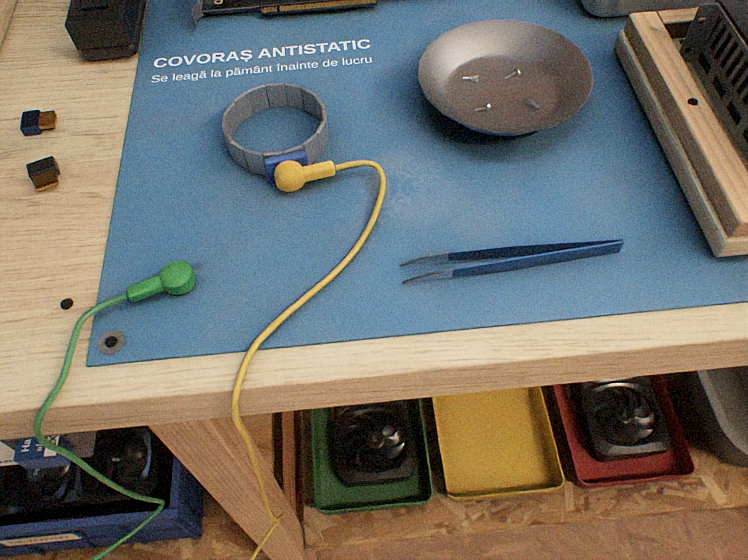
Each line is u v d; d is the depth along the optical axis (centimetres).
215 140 40.4
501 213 36.2
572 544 110.4
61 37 47.3
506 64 42.0
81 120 42.2
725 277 33.2
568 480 96.8
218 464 53.7
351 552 111.2
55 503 89.3
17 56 46.3
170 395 31.1
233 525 95.2
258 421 104.1
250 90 40.1
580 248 33.5
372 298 33.4
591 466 97.6
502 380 33.1
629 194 36.5
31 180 39.4
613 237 34.9
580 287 33.2
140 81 43.9
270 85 40.3
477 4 47.1
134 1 45.5
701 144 34.2
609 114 40.2
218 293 34.0
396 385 32.4
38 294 34.6
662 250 34.3
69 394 31.3
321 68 43.8
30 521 91.2
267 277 34.4
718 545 109.4
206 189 38.1
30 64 45.7
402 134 40.0
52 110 42.0
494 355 31.5
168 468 96.3
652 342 31.5
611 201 36.3
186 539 94.4
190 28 47.0
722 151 33.9
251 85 43.2
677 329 31.9
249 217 36.8
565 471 97.6
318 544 93.2
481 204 36.6
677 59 38.1
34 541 85.8
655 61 38.2
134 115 42.0
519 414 102.6
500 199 36.7
